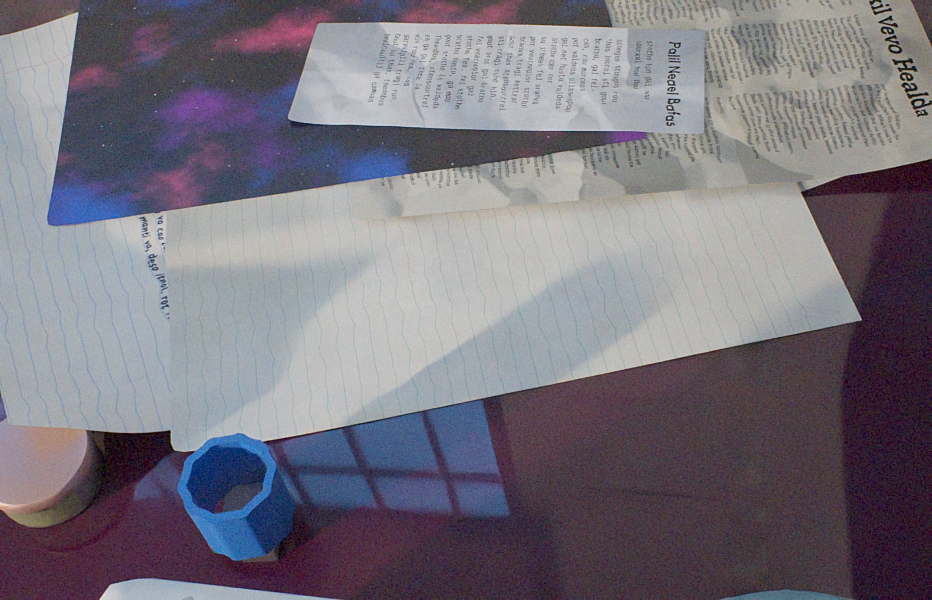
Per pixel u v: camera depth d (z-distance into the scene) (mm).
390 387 451
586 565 400
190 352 468
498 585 399
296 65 567
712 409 433
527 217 495
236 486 423
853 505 405
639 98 531
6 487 414
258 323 475
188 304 483
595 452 427
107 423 434
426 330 465
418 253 489
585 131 521
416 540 412
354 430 442
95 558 419
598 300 466
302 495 427
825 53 542
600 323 460
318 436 442
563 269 477
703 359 447
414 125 533
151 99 562
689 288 466
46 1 621
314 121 540
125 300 488
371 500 423
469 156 519
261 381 457
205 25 593
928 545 394
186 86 565
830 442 421
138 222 515
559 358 452
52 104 568
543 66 551
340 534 416
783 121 516
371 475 429
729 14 563
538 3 579
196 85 564
